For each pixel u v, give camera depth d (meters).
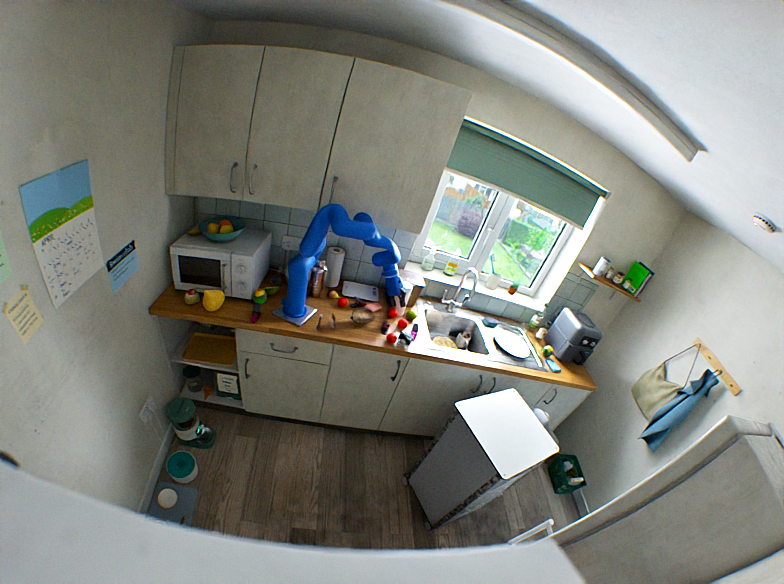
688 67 0.263
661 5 0.158
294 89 0.885
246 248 1.364
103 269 0.839
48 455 0.625
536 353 1.943
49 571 0.058
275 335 1.470
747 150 0.352
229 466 1.736
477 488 1.372
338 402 1.861
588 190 1.522
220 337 1.800
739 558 0.286
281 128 0.999
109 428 1.021
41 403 0.599
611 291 2.011
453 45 0.816
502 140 1.321
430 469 1.711
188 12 0.561
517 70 0.853
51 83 0.274
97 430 0.930
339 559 0.124
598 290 2.007
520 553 0.146
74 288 0.697
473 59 0.915
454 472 1.518
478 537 1.854
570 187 1.519
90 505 0.097
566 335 1.892
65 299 0.662
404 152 1.120
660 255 1.739
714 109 0.324
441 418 2.036
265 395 1.786
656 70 0.352
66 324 0.692
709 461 0.428
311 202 1.256
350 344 1.512
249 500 1.631
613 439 2.044
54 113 0.341
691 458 0.467
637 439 1.717
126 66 0.487
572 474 2.253
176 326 1.590
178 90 0.779
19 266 0.434
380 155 1.125
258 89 0.860
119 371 1.079
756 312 1.008
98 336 0.891
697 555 0.378
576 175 1.426
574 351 1.891
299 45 0.915
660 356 1.728
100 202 0.703
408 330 1.699
